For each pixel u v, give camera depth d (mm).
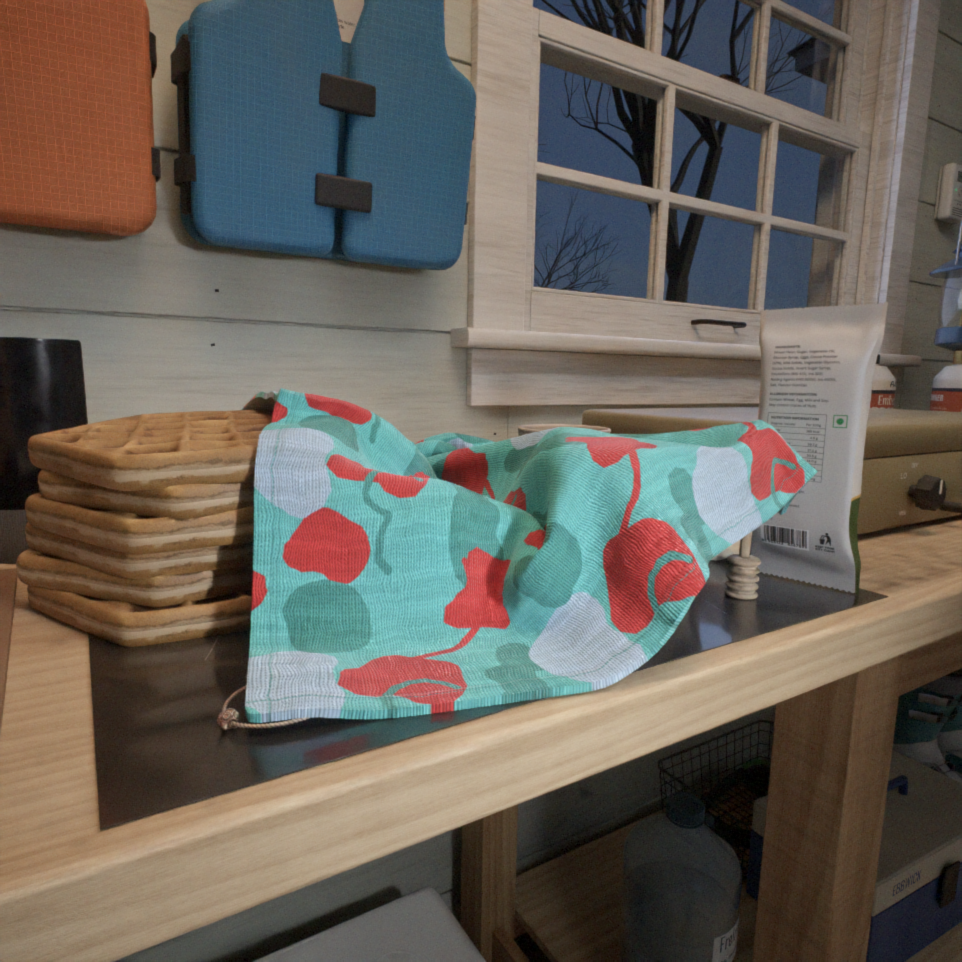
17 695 286
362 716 266
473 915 1029
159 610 338
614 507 332
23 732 257
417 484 353
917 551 561
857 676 485
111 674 304
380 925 829
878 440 583
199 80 647
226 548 357
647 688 305
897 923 933
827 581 449
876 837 536
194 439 380
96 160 626
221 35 643
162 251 753
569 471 343
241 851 212
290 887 223
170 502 329
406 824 244
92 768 234
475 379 974
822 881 520
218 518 341
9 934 180
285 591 330
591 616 330
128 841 198
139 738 251
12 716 268
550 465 357
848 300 1538
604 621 324
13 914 180
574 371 1068
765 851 563
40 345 544
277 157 707
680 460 346
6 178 602
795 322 443
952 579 481
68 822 206
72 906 188
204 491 334
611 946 980
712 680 328
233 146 679
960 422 668
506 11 914
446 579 342
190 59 644
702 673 324
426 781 246
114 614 335
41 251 695
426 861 1073
